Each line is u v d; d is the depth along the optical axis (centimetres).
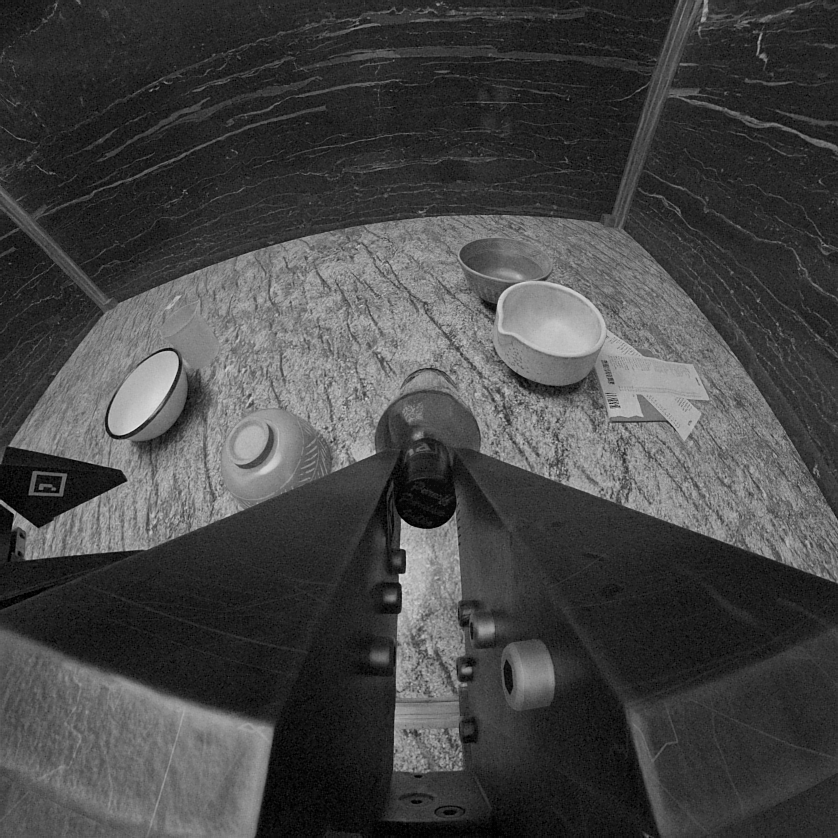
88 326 57.1
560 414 31.0
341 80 33.4
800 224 19.8
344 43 28.5
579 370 27.8
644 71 29.6
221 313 47.7
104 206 41.1
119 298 62.4
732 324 33.4
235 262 59.8
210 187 45.4
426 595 22.8
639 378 32.1
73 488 15.0
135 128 31.6
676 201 38.1
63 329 49.6
